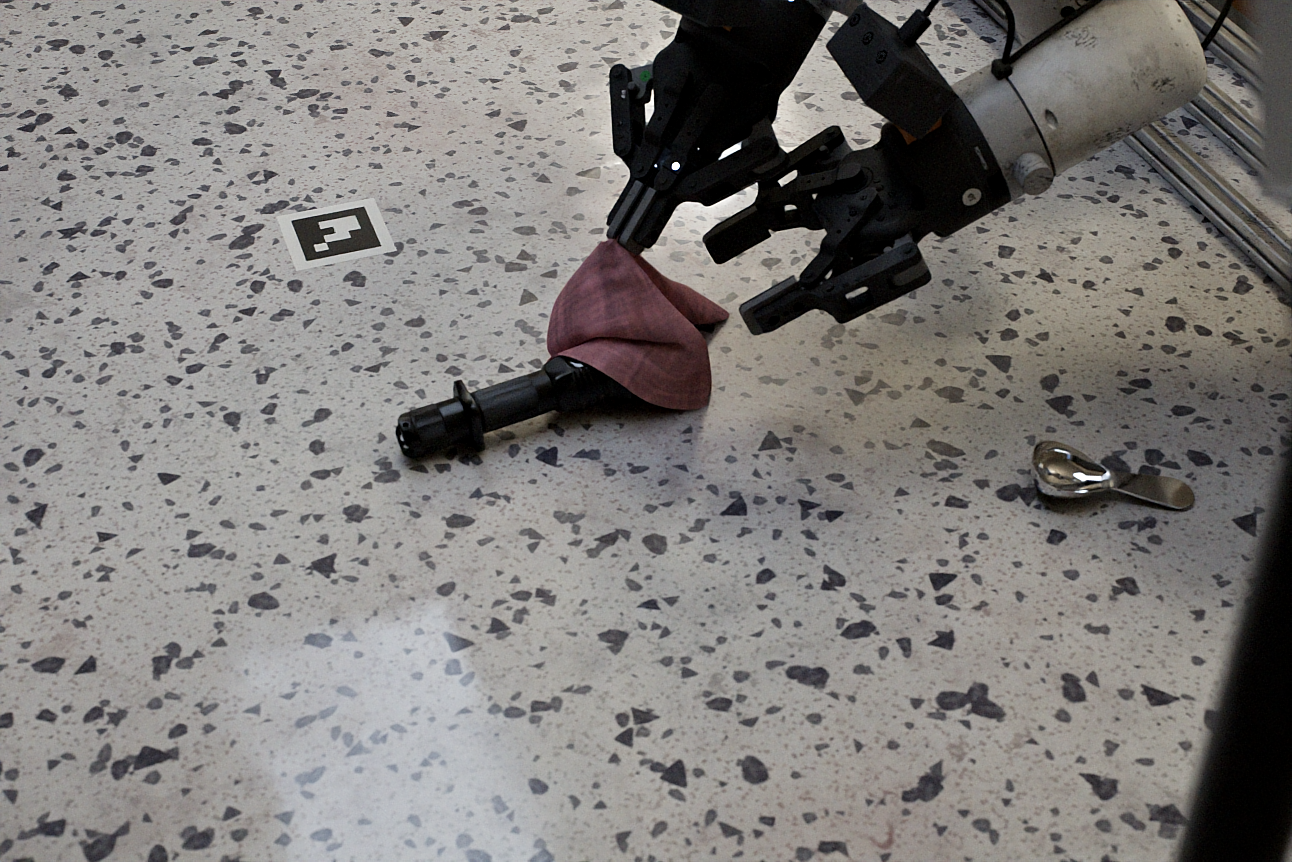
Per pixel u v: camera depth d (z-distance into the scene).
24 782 0.954
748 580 1.060
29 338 1.228
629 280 1.138
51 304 1.256
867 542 1.083
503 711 0.989
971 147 1.088
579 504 1.108
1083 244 1.303
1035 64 1.091
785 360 1.208
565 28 1.533
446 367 1.204
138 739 0.975
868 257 1.123
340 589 1.056
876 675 1.006
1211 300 1.254
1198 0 1.522
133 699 0.996
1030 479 1.122
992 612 1.041
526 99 1.450
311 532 1.091
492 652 1.020
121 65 1.492
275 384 1.192
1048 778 0.954
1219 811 0.308
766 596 1.051
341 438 1.153
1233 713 0.296
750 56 1.111
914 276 1.084
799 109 1.437
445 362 1.208
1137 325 1.234
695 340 1.154
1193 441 1.148
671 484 1.120
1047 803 0.942
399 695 0.997
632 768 0.960
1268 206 1.337
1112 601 1.047
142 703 0.993
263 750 0.969
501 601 1.049
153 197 1.351
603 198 1.348
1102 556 1.073
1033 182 1.085
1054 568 1.066
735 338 1.225
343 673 1.009
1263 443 1.146
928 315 1.243
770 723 0.982
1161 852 0.919
